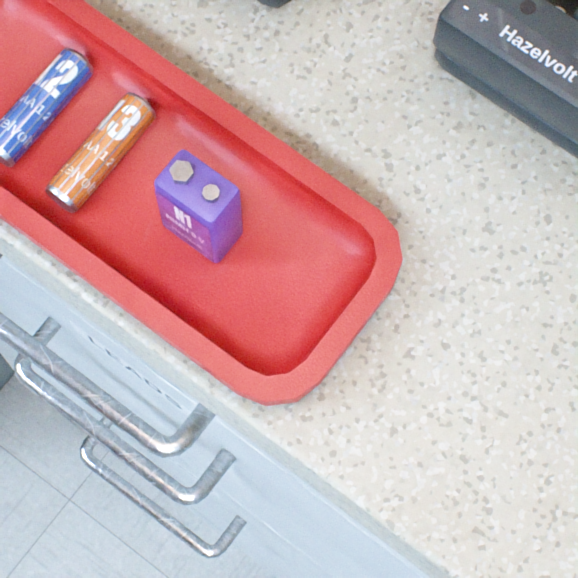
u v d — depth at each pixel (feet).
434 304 1.664
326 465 1.606
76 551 4.562
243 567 4.545
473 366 1.641
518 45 1.633
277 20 1.776
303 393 1.590
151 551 4.561
